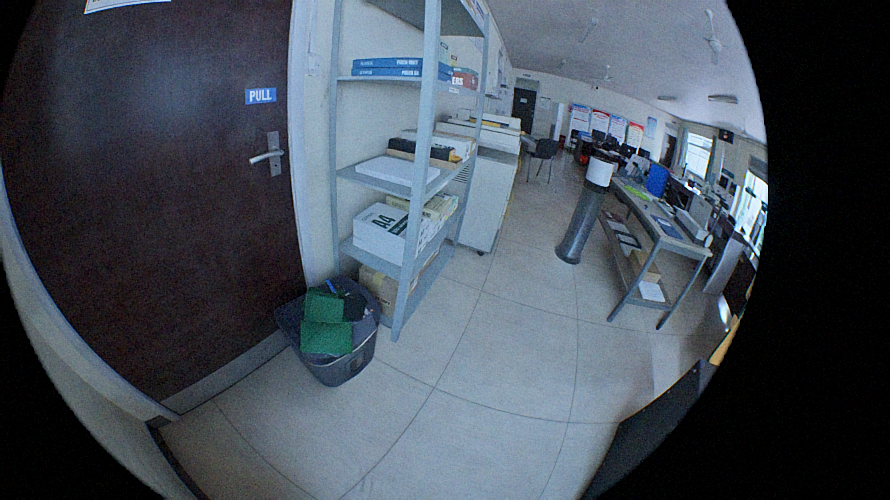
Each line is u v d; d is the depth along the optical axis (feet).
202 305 1.839
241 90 1.867
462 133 5.258
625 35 5.547
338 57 2.759
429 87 2.056
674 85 6.042
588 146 17.067
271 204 2.509
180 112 1.424
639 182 4.671
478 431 1.733
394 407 2.301
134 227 1.189
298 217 2.872
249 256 2.357
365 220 3.426
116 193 1.021
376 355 3.227
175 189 1.524
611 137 15.192
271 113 2.229
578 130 21.743
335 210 3.278
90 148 0.751
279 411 1.984
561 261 5.344
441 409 2.219
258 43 1.838
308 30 2.251
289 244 2.870
